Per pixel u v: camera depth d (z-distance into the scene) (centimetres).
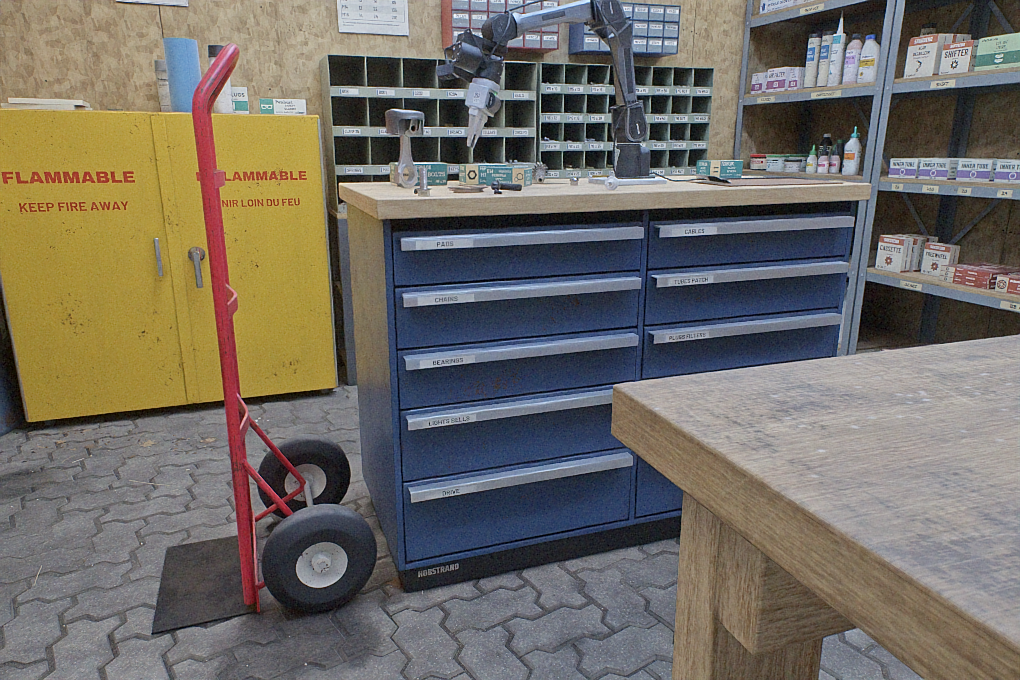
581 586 174.4
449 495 161.9
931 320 338.1
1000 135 302.6
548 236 154.6
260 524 202.2
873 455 35.8
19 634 159.2
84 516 207.8
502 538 172.8
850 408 42.0
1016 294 259.6
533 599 168.9
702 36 368.7
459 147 330.4
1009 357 51.7
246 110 278.8
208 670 147.4
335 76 313.8
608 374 171.6
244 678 145.2
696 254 171.7
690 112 344.3
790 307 185.2
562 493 175.5
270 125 267.9
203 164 139.3
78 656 152.2
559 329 164.2
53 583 176.9
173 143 258.8
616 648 152.8
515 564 179.5
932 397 43.8
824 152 336.8
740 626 40.8
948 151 319.4
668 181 197.9
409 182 171.6
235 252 274.5
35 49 277.6
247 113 279.2
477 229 151.8
